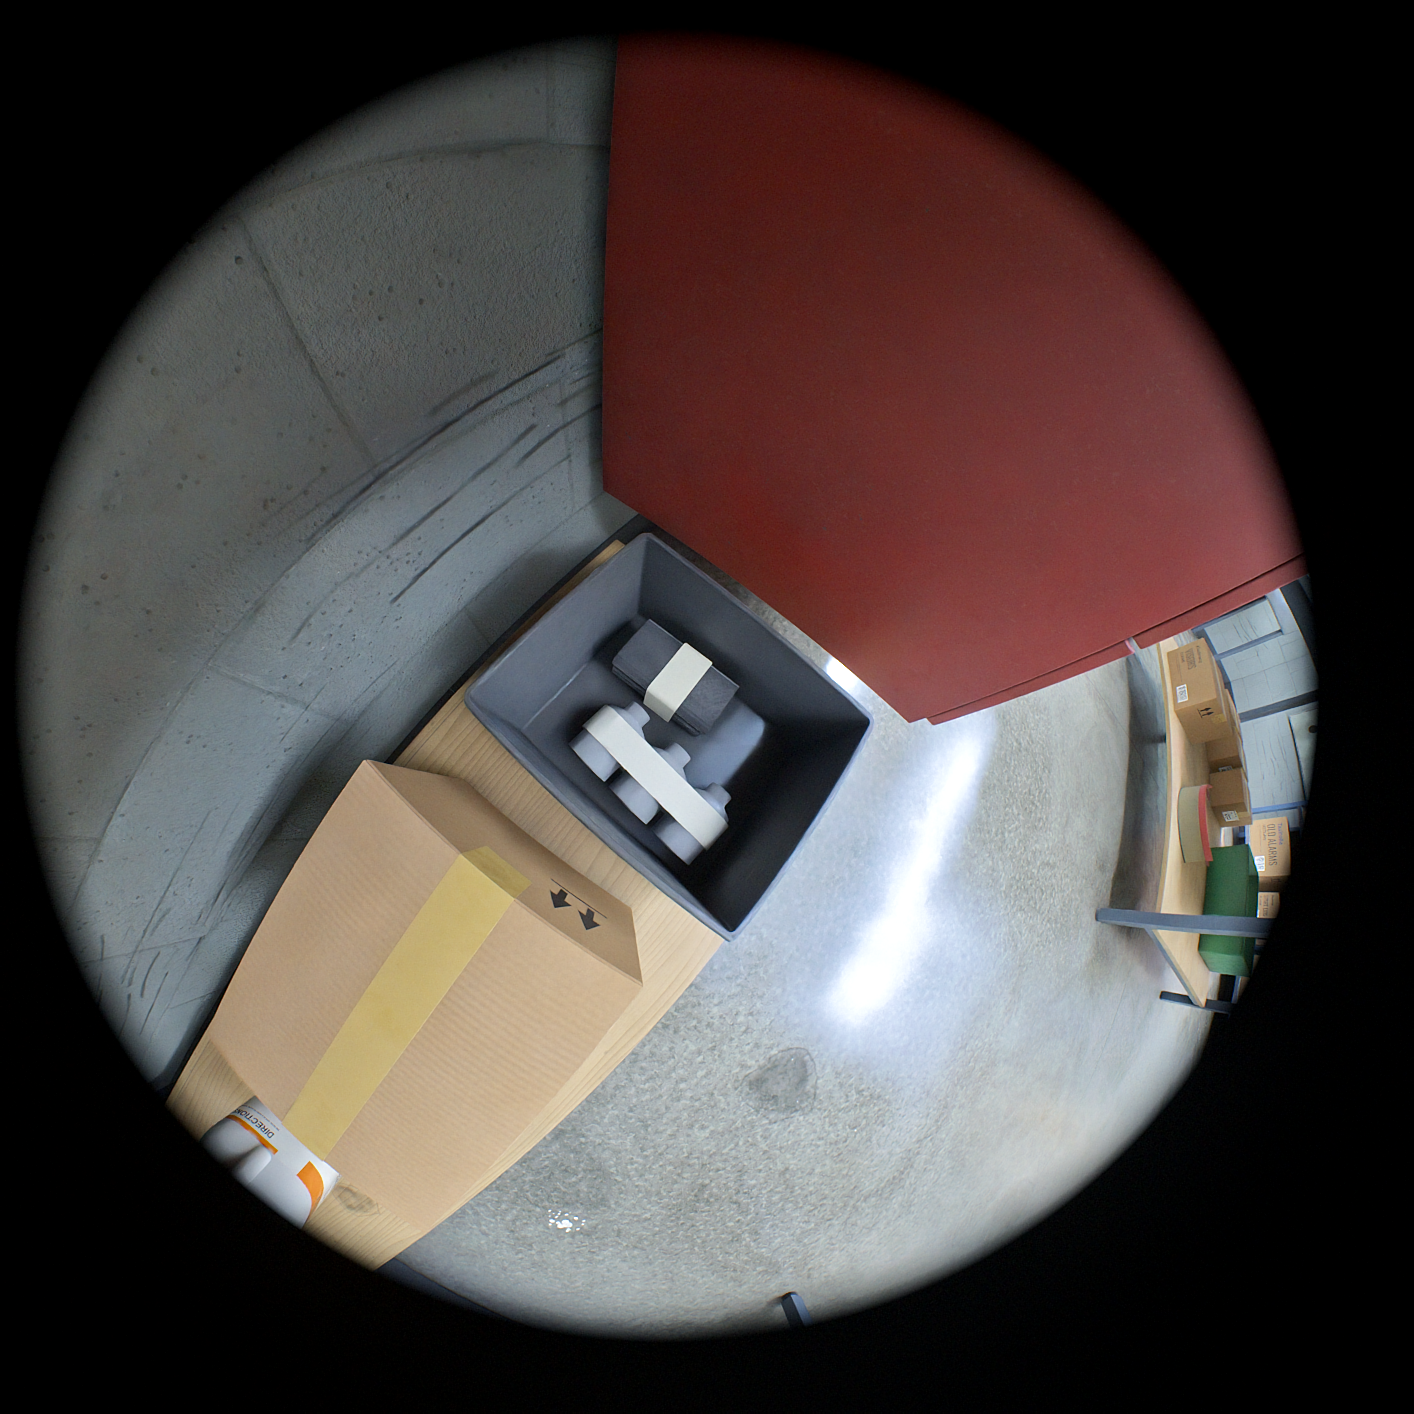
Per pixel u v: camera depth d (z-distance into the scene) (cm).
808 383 21.8
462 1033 17.1
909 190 8.0
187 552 12.8
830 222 11.7
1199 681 63.1
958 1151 38.4
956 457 18.8
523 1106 15.7
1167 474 8.9
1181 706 68.3
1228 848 45.9
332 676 31.5
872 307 14.8
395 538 29.2
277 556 19.5
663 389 29.7
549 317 24.5
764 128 8.2
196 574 14.0
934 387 16.3
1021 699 81.6
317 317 11.3
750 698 46.2
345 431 18.6
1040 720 80.6
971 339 12.6
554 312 24.4
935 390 16.4
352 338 14.1
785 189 11.1
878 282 13.3
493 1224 27.7
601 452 46.7
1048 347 9.9
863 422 21.5
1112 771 80.1
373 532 26.6
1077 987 54.5
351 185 6.6
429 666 46.3
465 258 15.2
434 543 34.0
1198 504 8.1
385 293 13.4
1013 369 12.2
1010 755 75.1
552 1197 32.8
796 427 25.4
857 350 17.7
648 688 41.1
